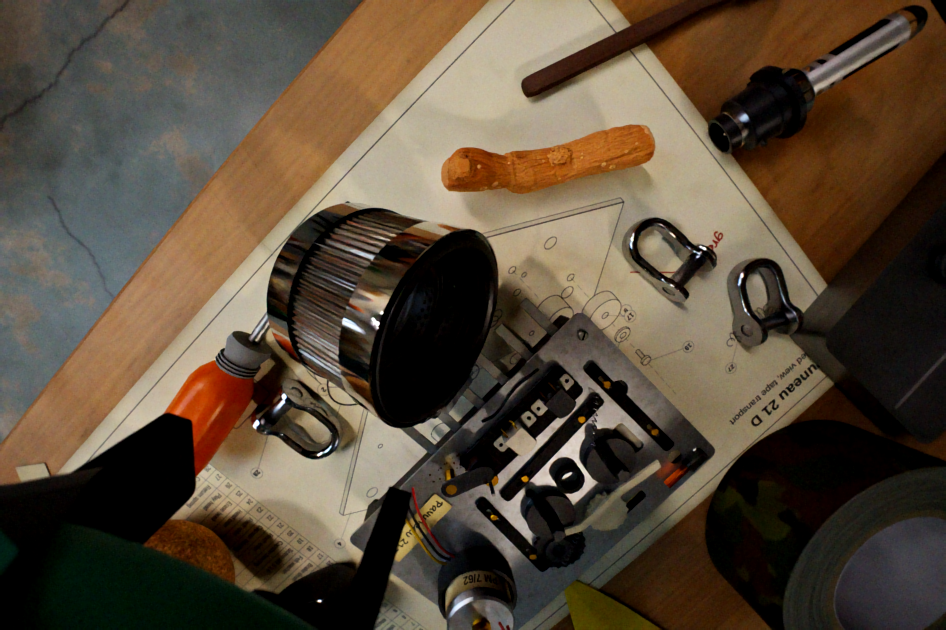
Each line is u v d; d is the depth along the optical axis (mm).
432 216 168
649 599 212
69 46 868
